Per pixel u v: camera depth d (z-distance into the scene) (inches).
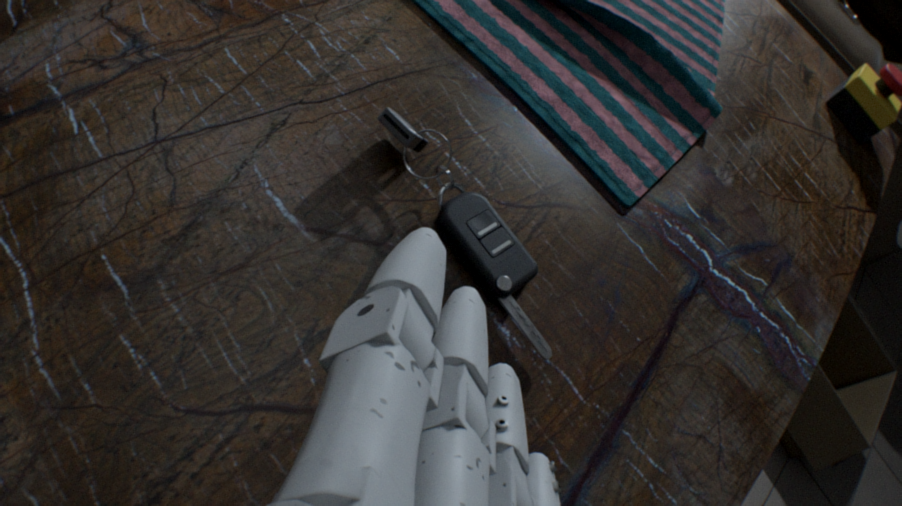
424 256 3.56
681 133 14.02
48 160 8.60
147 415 7.39
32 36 9.64
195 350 8.09
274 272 9.09
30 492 6.23
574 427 9.40
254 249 9.16
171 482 7.07
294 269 9.22
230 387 8.01
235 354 8.27
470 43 13.03
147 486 6.92
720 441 10.14
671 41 16.28
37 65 9.37
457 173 11.20
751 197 14.05
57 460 6.58
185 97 10.12
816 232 14.50
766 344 11.74
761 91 17.22
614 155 12.70
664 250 12.00
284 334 8.66
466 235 9.86
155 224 8.79
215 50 10.87
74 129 9.05
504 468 3.33
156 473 7.05
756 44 19.05
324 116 10.88
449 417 2.88
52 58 9.56
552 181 11.89
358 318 2.78
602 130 12.99
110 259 8.26
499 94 12.67
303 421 8.13
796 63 19.79
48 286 7.68
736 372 11.07
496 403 4.06
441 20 13.15
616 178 12.36
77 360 7.36
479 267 9.72
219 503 7.17
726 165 14.31
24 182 8.26
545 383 9.63
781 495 40.93
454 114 11.94
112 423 7.15
